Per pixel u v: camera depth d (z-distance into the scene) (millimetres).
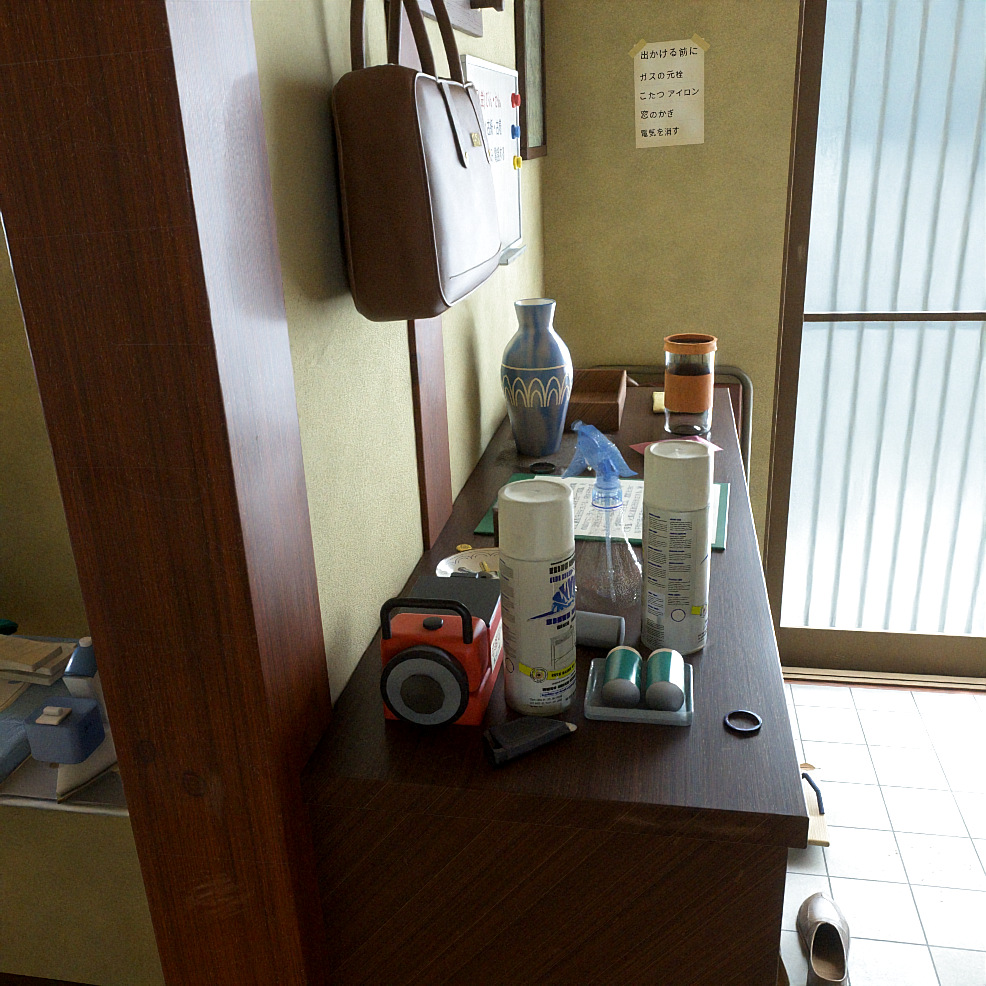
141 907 1533
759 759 781
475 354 1483
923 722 2332
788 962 1685
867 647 2509
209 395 631
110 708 742
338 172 861
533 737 796
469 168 865
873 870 1882
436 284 813
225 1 622
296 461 761
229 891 789
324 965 857
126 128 578
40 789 1004
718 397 1810
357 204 802
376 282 816
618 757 790
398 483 1079
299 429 767
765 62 2010
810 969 1607
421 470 1162
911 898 1811
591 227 2193
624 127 2105
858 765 2188
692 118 2073
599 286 2237
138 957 1576
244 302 662
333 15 838
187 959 828
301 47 770
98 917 1559
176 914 810
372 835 806
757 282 2170
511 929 815
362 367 943
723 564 1127
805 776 2042
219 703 721
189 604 694
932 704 2401
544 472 1443
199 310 611
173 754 748
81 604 1338
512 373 1472
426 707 812
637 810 738
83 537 690
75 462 668
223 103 623
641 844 759
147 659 719
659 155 2112
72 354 639
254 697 713
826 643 2526
